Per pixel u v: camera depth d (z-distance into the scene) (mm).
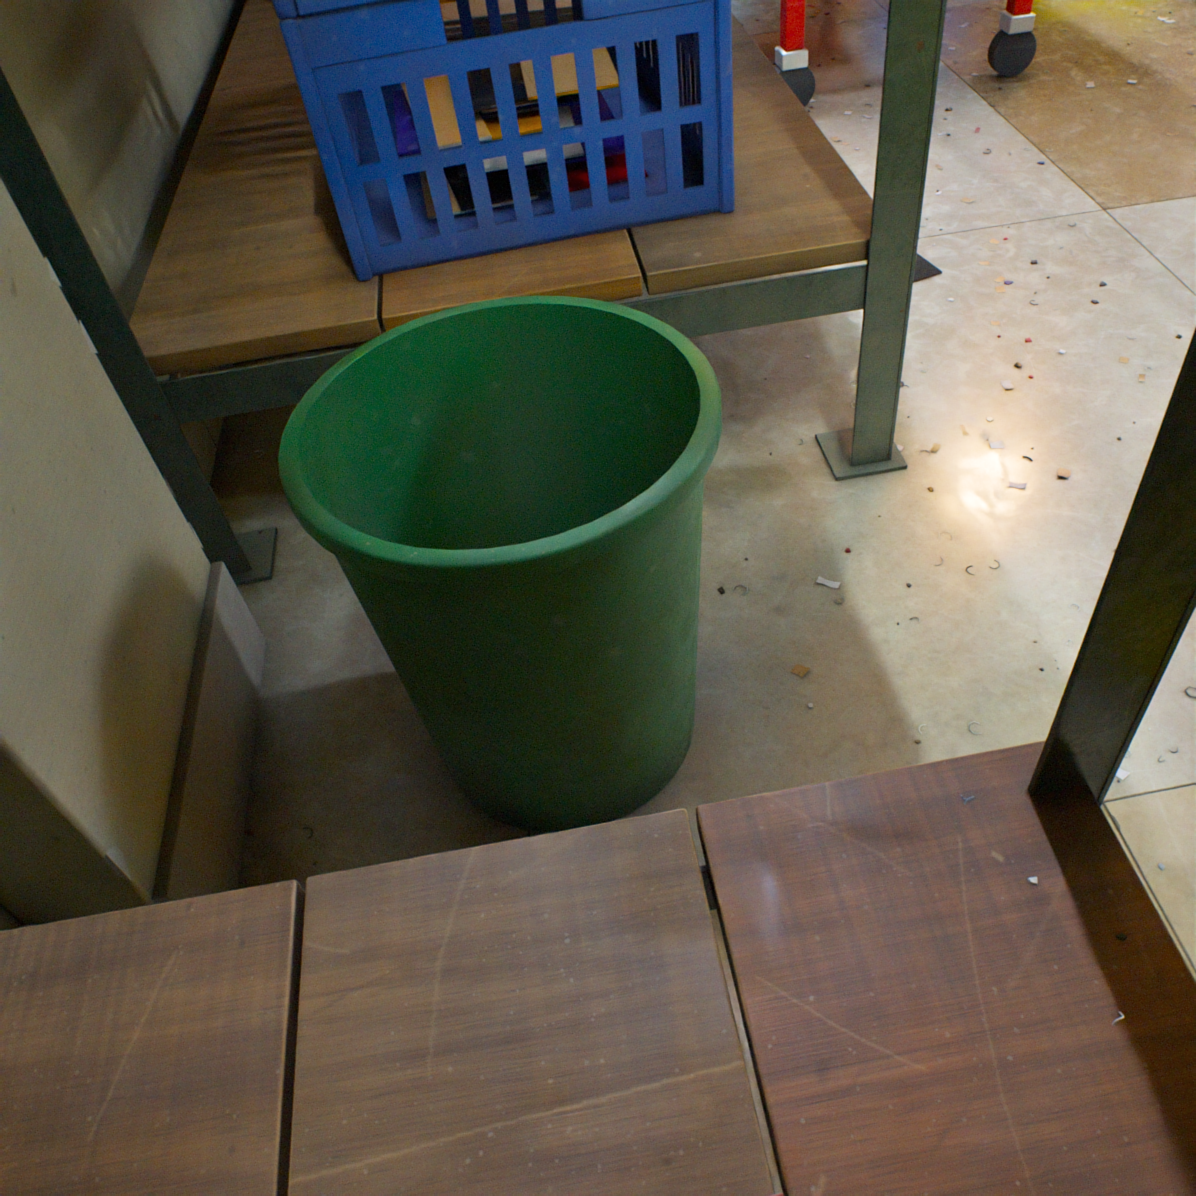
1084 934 405
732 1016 397
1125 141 1383
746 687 797
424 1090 387
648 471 693
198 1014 416
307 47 698
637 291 804
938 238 1245
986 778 459
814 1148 361
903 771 465
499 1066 391
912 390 1039
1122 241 1203
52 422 586
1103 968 395
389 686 831
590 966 416
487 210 809
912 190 766
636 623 571
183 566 747
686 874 440
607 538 493
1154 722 740
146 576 679
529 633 539
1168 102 1458
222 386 799
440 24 706
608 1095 380
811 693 787
